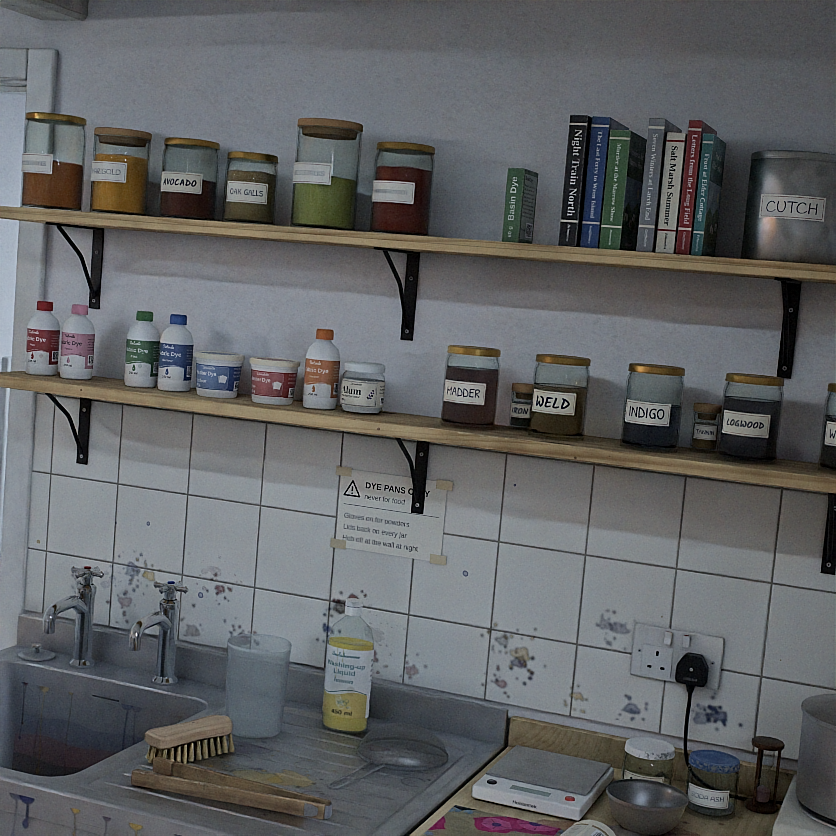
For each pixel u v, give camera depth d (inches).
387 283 96.56
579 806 81.49
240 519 101.48
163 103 102.09
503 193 93.14
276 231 91.09
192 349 98.26
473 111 93.55
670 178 82.27
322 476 98.87
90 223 96.21
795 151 79.76
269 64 98.80
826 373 86.32
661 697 90.98
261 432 100.42
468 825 79.67
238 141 100.06
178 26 101.25
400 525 96.85
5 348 165.60
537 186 92.26
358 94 96.48
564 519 92.62
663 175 82.41
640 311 90.29
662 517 90.23
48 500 107.47
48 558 107.80
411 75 94.99
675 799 82.81
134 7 102.48
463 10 93.37
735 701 89.24
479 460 94.53
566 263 91.68
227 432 101.43
